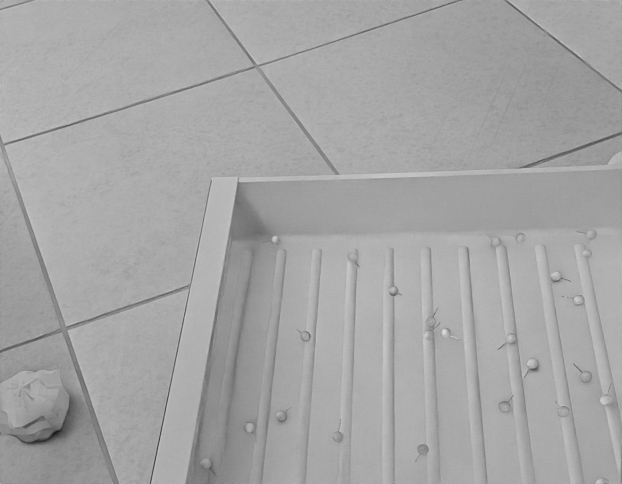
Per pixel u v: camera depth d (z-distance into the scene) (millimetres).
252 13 856
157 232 663
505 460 494
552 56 748
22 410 526
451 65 759
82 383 574
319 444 516
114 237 665
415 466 498
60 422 545
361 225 620
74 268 647
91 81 810
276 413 534
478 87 733
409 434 513
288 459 511
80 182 714
